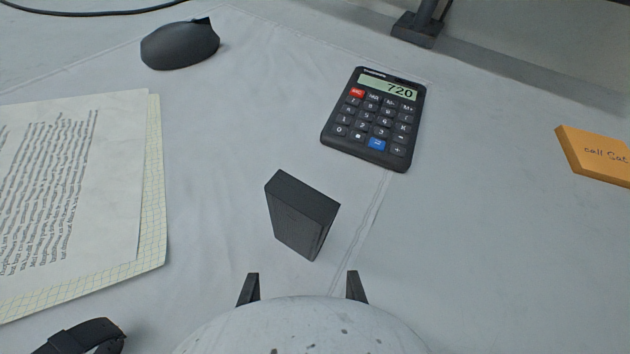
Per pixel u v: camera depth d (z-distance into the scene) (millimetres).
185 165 210
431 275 176
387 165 224
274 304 53
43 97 241
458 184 229
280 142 237
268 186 112
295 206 107
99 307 144
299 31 381
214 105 259
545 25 368
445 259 184
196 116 247
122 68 282
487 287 174
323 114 268
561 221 215
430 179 229
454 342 152
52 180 188
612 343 161
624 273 192
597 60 366
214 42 310
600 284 184
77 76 265
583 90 361
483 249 192
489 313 164
